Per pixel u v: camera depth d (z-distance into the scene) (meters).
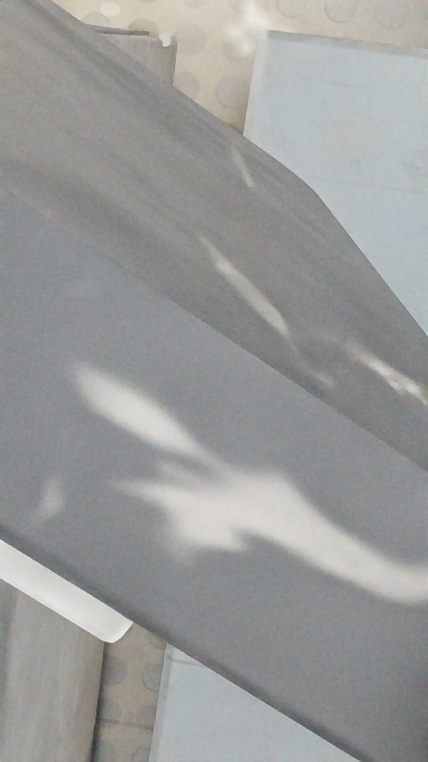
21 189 0.080
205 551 0.084
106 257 0.079
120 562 0.084
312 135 0.283
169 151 0.122
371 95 0.280
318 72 0.281
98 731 1.324
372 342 0.106
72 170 0.092
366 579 0.085
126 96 0.134
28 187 0.081
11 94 0.101
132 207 0.094
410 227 0.282
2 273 0.079
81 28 0.155
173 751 0.302
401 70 0.279
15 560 0.091
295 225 0.131
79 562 0.084
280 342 0.088
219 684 0.299
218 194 0.119
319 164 0.283
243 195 0.127
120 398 0.081
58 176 0.088
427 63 0.278
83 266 0.079
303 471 0.083
